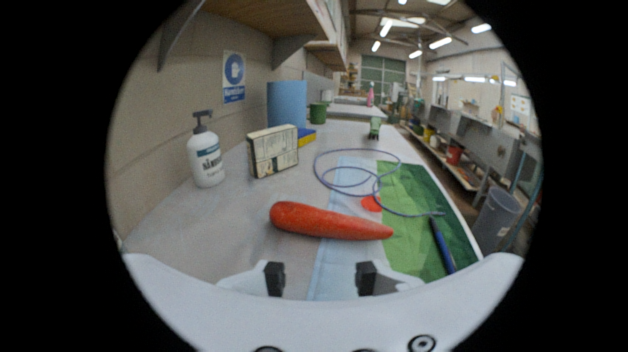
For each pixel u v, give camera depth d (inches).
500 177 65.64
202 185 11.59
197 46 10.31
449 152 82.76
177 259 5.70
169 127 10.31
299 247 7.96
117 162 5.02
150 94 7.18
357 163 16.82
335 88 142.37
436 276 5.82
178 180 12.20
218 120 17.32
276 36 23.95
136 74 4.91
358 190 12.59
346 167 15.79
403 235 8.52
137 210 7.04
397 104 251.55
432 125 117.87
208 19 9.64
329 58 61.04
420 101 126.48
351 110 52.58
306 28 20.80
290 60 35.53
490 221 33.28
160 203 9.16
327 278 6.39
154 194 9.14
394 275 2.79
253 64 21.65
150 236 6.18
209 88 14.42
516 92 74.43
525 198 61.85
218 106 16.76
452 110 76.54
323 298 5.50
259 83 24.91
